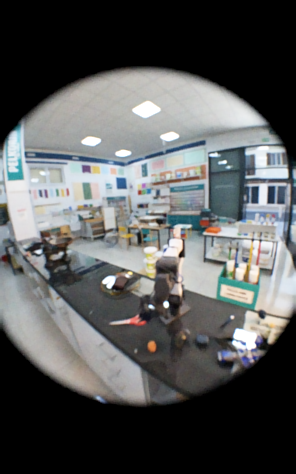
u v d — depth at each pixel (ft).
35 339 5.757
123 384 2.843
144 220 30.548
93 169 25.917
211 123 15.972
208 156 21.001
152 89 9.929
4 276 12.023
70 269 5.146
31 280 9.111
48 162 20.041
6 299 8.616
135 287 3.624
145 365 1.870
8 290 9.735
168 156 24.867
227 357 1.679
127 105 11.956
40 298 8.159
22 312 7.496
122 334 2.427
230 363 1.712
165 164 25.608
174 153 23.921
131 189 32.038
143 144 22.536
